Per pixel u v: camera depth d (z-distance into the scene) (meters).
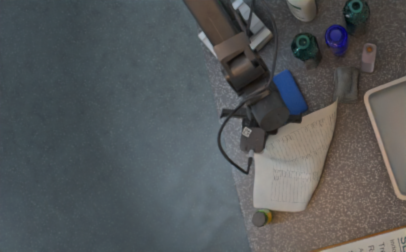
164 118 2.165
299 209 1.244
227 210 2.089
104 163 2.126
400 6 1.372
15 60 2.214
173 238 2.066
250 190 1.273
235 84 0.972
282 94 1.308
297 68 1.337
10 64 2.211
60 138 2.147
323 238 1.250
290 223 1.257
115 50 2.225
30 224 2.077
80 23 2.249
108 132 2.152
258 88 1.005
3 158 2.130
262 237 1.250
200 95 2.186
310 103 1.318
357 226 1.256
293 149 1.215
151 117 2.166
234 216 2.085
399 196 1.242
